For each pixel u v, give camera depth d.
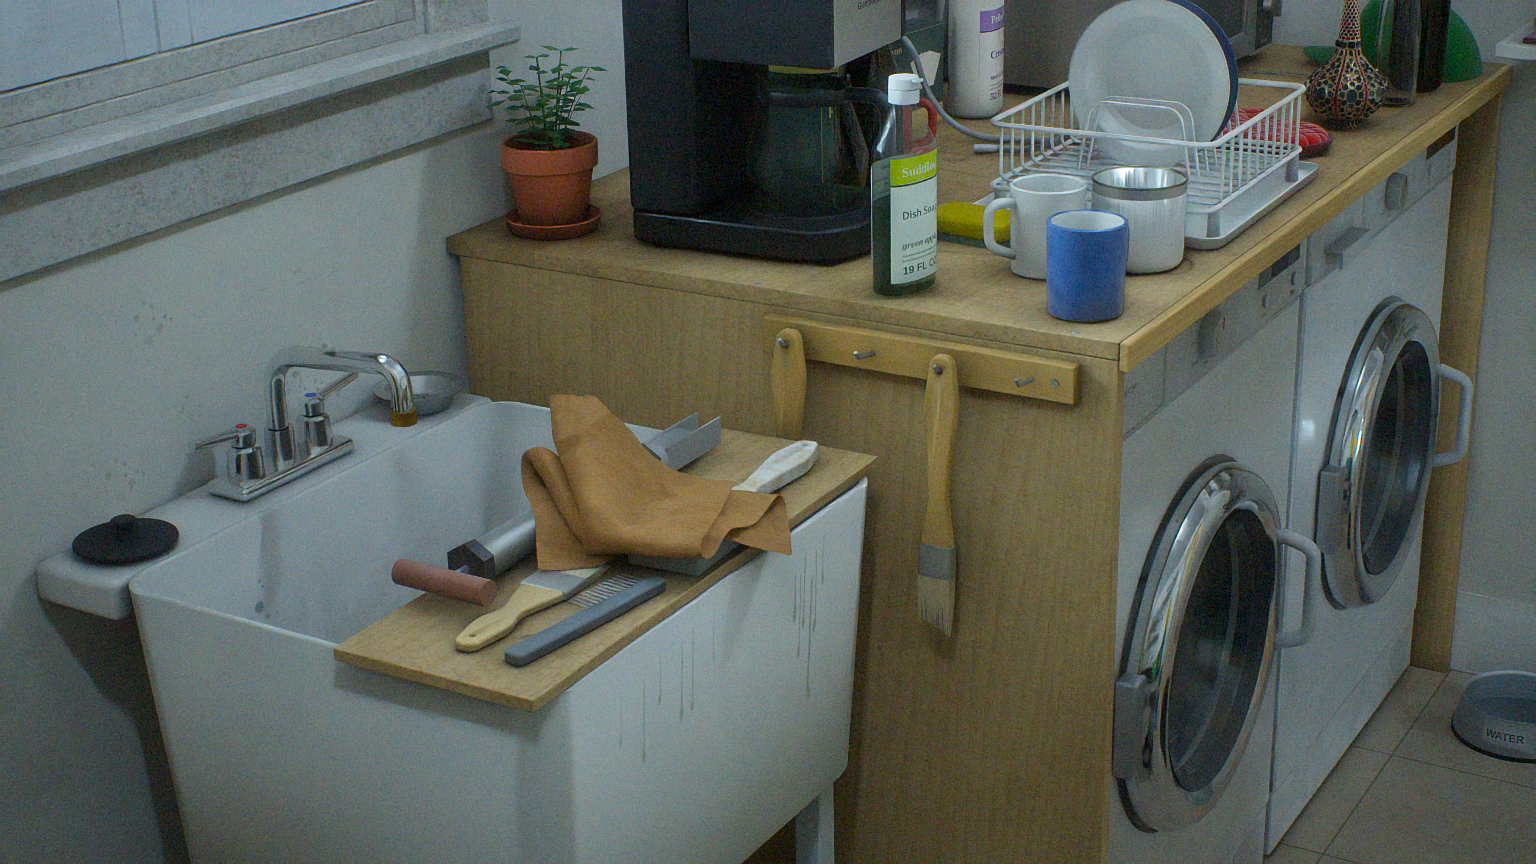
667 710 2.049
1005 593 2.392
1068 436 2.293
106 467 2.241
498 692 1.868
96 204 2.153
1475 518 3.686
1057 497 2.322
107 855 2.330
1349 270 3.068
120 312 2.223
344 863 2.084
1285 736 3.172
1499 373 3.589
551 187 2.594
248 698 2.068
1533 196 3.475
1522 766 3.463
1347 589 3.209
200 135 2.215
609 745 1.973
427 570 2.016
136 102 2.197
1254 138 2.903
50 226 2.109
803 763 2.321
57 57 2.111
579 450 2.127
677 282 2.485
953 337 2.326
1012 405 2.315
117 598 2.120
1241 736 2.844
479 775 1.943
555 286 2.576
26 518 2.163
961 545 2.401
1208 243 2.513
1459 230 3.511
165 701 2.134
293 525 2.306
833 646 2.322
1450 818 3.325
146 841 2.376
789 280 2.449
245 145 2.311
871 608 2.489
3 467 2.128
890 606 2.474
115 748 2.315
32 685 2.204
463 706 1.921
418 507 2.474
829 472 2.304
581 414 2.159
